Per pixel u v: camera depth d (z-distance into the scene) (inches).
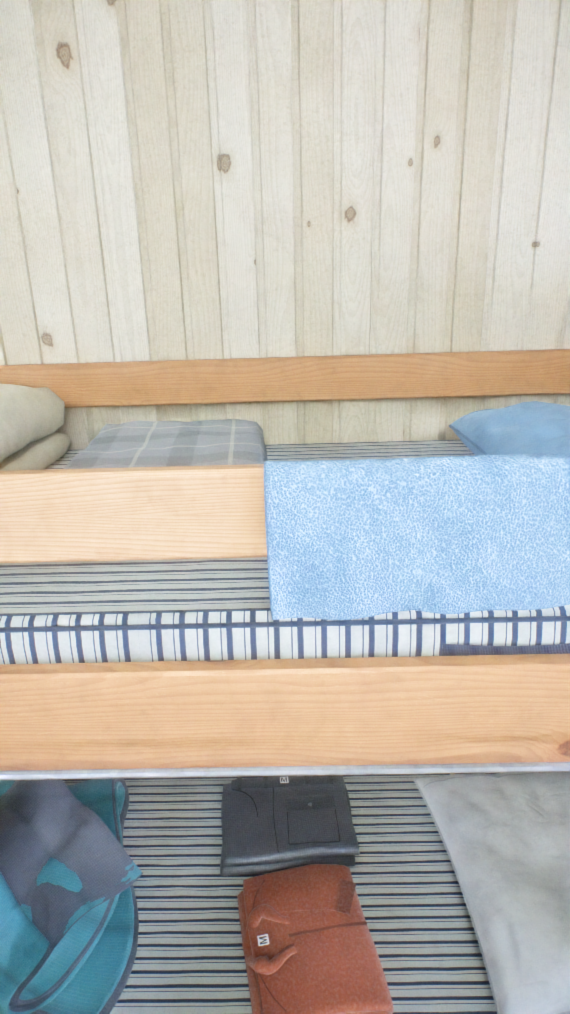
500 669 28.52
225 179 53.34
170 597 31.58
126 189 53.68
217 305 56.85
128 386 57.56
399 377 57.03
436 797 63.46
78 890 52.76
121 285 56.35
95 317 57.32
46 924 49.80
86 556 26.86
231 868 59.51
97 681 28.95
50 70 50.76
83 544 26.67
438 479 25.20
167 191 53.70
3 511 26.19
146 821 66.17
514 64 50.29
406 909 56.35
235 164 52.94
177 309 57.01
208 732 29.87
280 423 60.52
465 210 53.97
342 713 29.42
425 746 30.03
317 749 30.15
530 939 48.90
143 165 53.04
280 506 25.56
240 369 56.93
